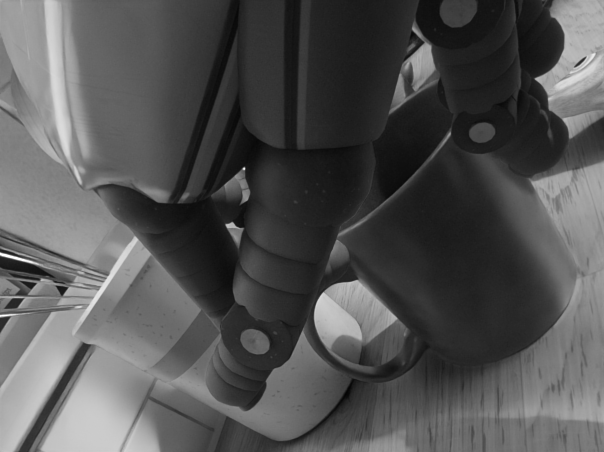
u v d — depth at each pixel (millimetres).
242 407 90
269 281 63
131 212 54
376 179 195
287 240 58
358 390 254
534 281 158
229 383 83
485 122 70
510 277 153
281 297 65
